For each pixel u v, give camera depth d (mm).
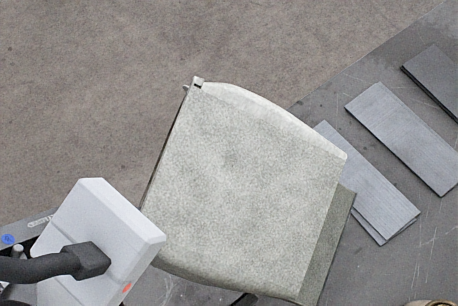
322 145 382
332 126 905
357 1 2146
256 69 2052
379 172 868
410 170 871
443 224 837
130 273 274
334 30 2101
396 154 879
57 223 282
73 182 1914
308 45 2081
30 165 1945
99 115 2007
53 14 2184
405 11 2120
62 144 1970
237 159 364
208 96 358
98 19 2166
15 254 365
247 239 365
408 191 859
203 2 2175
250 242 366
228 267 362
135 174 1915
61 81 2068
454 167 867
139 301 813
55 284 287
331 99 924
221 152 360
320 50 2071
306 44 2083
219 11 2156
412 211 842
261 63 2060
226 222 361
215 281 363
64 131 1989
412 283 806
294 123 376
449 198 852
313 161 379
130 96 2031
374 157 882
